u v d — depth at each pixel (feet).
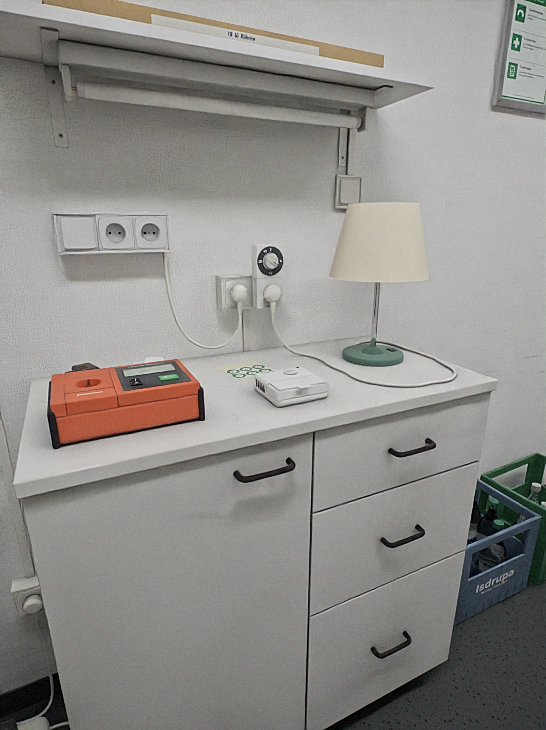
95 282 3.074
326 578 2.856
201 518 2.293
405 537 3.103
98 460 1.977
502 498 5.013
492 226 4.610
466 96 4.007
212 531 2.348
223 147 3.198
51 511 1.932
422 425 2.850
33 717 3.635
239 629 2.640
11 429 3.102
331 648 3.087
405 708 3.726
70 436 2.090
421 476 2.991
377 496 2.851
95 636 2.211
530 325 5.360
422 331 4.591
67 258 2.956
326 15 3.256
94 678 2.279
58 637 2.121
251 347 3.758
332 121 3.094
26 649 3.625
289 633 2.848
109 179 2.934
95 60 2.355
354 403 2.613
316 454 2.519
